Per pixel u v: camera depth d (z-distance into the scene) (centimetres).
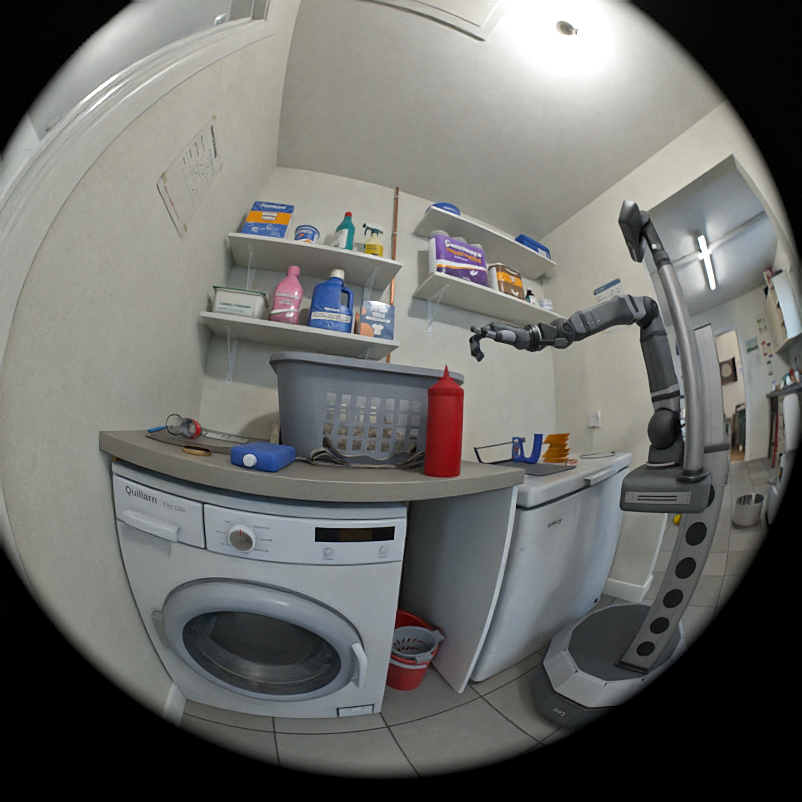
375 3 34.9
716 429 20.5
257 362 98.5
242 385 94.5
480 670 34.7
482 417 123.8
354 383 59.6
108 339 30.8
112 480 28.9
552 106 68.1
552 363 150.8
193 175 46.4
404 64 65.3
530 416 134.4
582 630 31.0
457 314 133.7
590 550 56.3
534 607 44.8
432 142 107.8
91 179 15.3
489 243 137.7
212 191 61.3
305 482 38.9
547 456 92.2
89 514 18.8
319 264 104.2
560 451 86.0
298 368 57.1
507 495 53.6
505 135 94.1
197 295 72.8
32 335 11.5
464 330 132.6
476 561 55.1
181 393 68.6
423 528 86.5
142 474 30.8
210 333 91.8
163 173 33.7
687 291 168.3
